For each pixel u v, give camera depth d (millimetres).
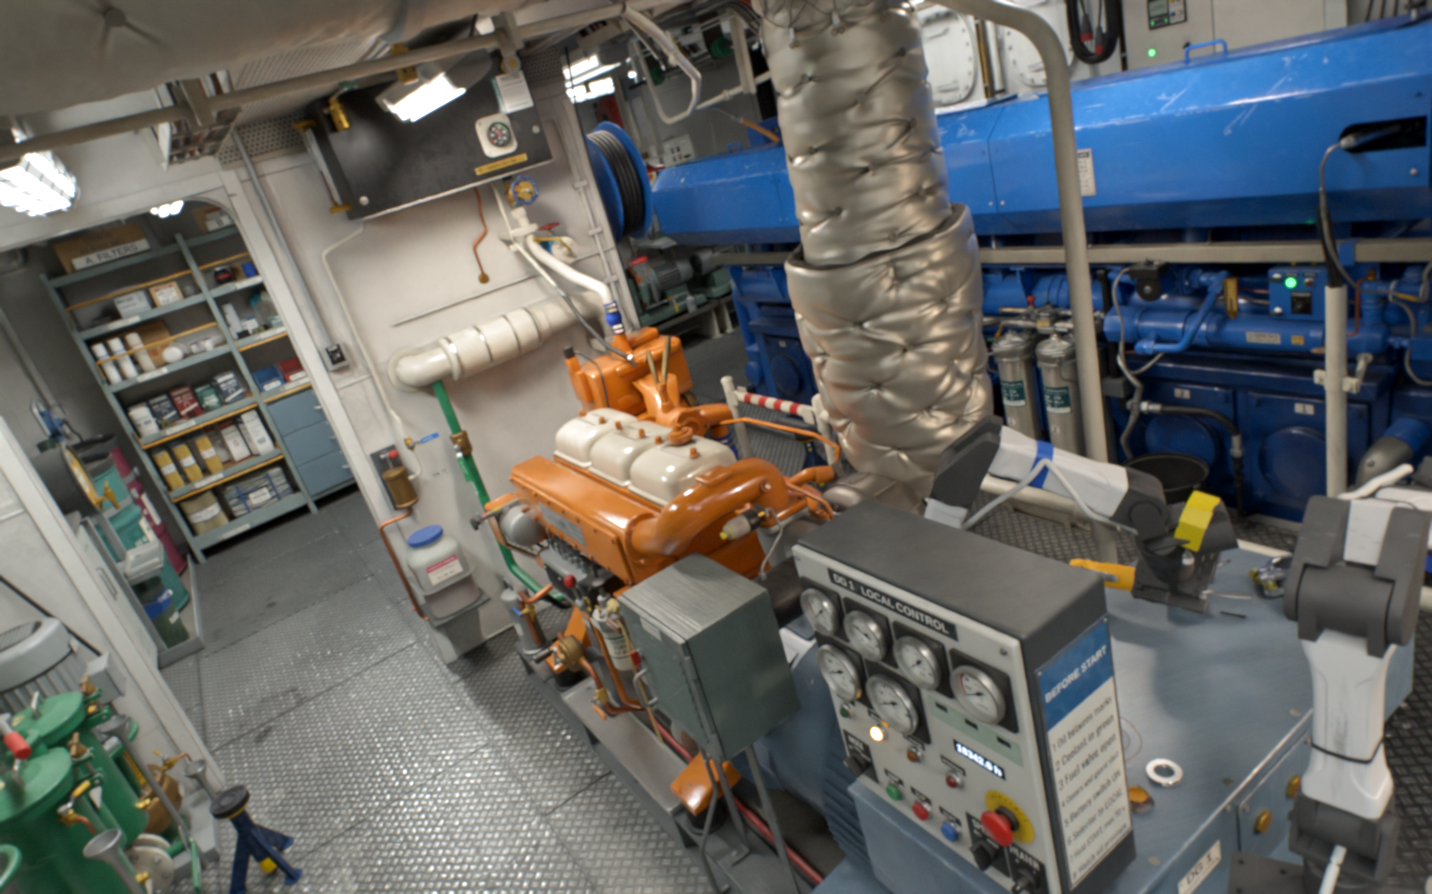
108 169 2706
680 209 4400
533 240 3307
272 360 5979
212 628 4589
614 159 3692
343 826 2822
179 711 3099
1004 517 3432
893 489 1913
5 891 2898
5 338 5198
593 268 3620
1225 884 1121
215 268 5384
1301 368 2659
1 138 1551
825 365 1916
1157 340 2740
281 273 3004
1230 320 2561
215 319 5721
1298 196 2074
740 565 2238
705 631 1620
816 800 1872
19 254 4705
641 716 2863
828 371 1890
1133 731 1210
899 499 1896
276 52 949
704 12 3115
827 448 3142
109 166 2706
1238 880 967
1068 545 3139
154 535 4918
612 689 2729
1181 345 2611
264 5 864
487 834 2605
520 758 2891
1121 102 2368
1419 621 2361
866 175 1690
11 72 782
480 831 2625
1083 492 1212
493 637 3675
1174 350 2637
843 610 1052
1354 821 862
